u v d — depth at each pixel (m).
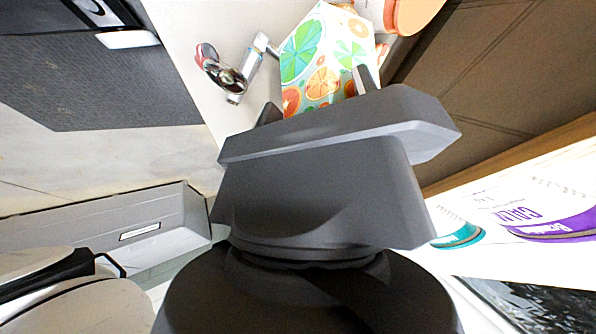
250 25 0.218
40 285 0.101
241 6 0.199
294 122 0.056
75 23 0.449
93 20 0.441
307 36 0.103
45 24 0.429
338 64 0.095
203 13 0.189
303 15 0.237
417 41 0.334
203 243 1.310
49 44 0.527
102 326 0.081
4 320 0.088
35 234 0.864
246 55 0.234
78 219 0.964
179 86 0.799
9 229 0.866
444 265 0.495
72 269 0.112
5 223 0.888
